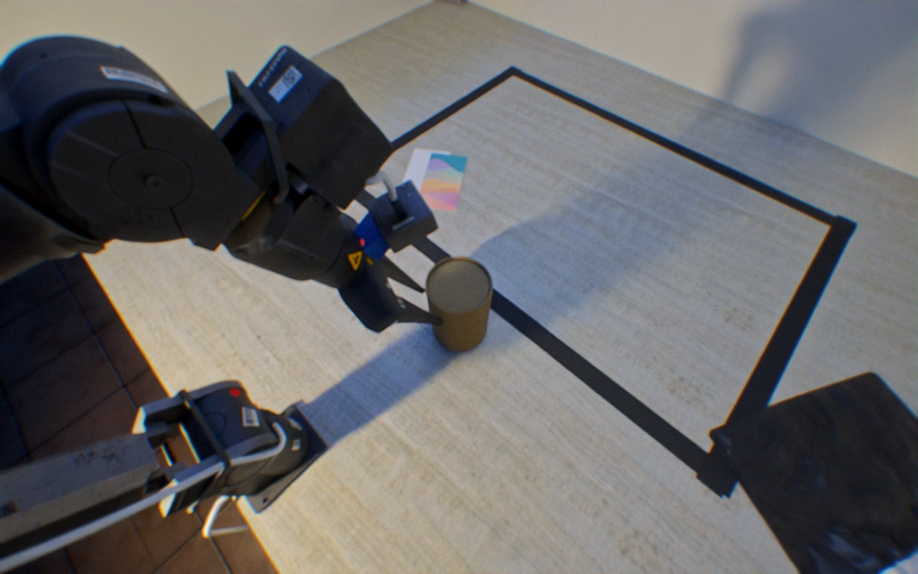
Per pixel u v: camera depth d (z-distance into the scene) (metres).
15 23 0.564
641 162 0.700
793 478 0.409
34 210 0.120
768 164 0.693
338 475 0.421
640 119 0.772
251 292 0.554
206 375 0.486
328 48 0.944
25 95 0.114
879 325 0.514
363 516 0.399
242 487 0.370
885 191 0.652
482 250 0.592
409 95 0.829
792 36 0.664
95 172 0.119
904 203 0.636
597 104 0.803
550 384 0.474
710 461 0.424
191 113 0.132
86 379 1.225
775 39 0.682
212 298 0.549
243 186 0.157
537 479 0.416
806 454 0.422
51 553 0.973
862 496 0.396
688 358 0.491
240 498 0.410
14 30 0.568
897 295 0.539
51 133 0.111
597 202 0.646
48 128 0.111
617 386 0.472
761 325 0.516
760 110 0.766
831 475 0.411
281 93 0.173
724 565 0.373
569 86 0.842
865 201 0.640
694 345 0.501
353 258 0.256
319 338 0.513
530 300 0.541
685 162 0.699
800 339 0.504
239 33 0.784
